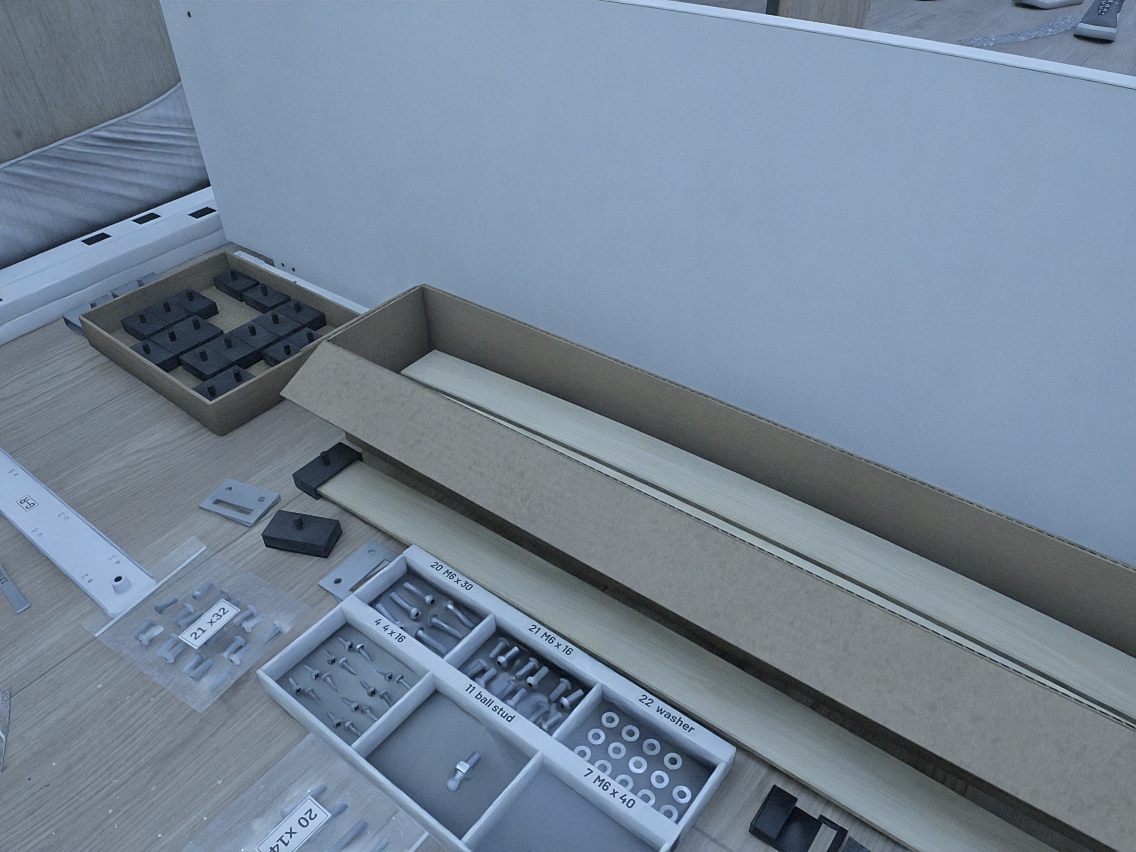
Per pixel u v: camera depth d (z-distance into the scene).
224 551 0.730
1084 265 0.508
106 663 0.637
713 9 0.584
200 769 0.567
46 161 1.079
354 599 0.653
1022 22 2.306
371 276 1.008
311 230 1.038
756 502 0.673
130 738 0.585
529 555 0.695
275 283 1.054
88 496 0.789
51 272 1.053
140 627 0.653
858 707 0.489
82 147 1.108
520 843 0.522
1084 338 0.531
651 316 0.759
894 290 0.598
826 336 0.654
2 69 1.007
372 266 0.996
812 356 0.673
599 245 0.753
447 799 0.546
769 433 0.669
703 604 0.547
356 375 0.735
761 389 0.724
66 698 0.611
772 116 0.586
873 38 0.518
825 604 0.525
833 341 0.653
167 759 0.573
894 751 0.571
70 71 1.071
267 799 0.526
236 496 0.778
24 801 0.547
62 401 0.912
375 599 0.681
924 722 0.475
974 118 0.504
